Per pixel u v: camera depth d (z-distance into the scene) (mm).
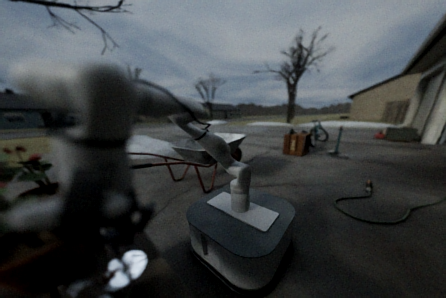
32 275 220
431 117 2964
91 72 128
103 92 135
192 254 757
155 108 243
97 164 166
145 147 2853
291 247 776
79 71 126
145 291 241
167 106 275
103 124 151
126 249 319
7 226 198
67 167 160
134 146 2876
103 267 282
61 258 243
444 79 2980
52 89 131
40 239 266
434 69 3565
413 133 3221
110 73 137
